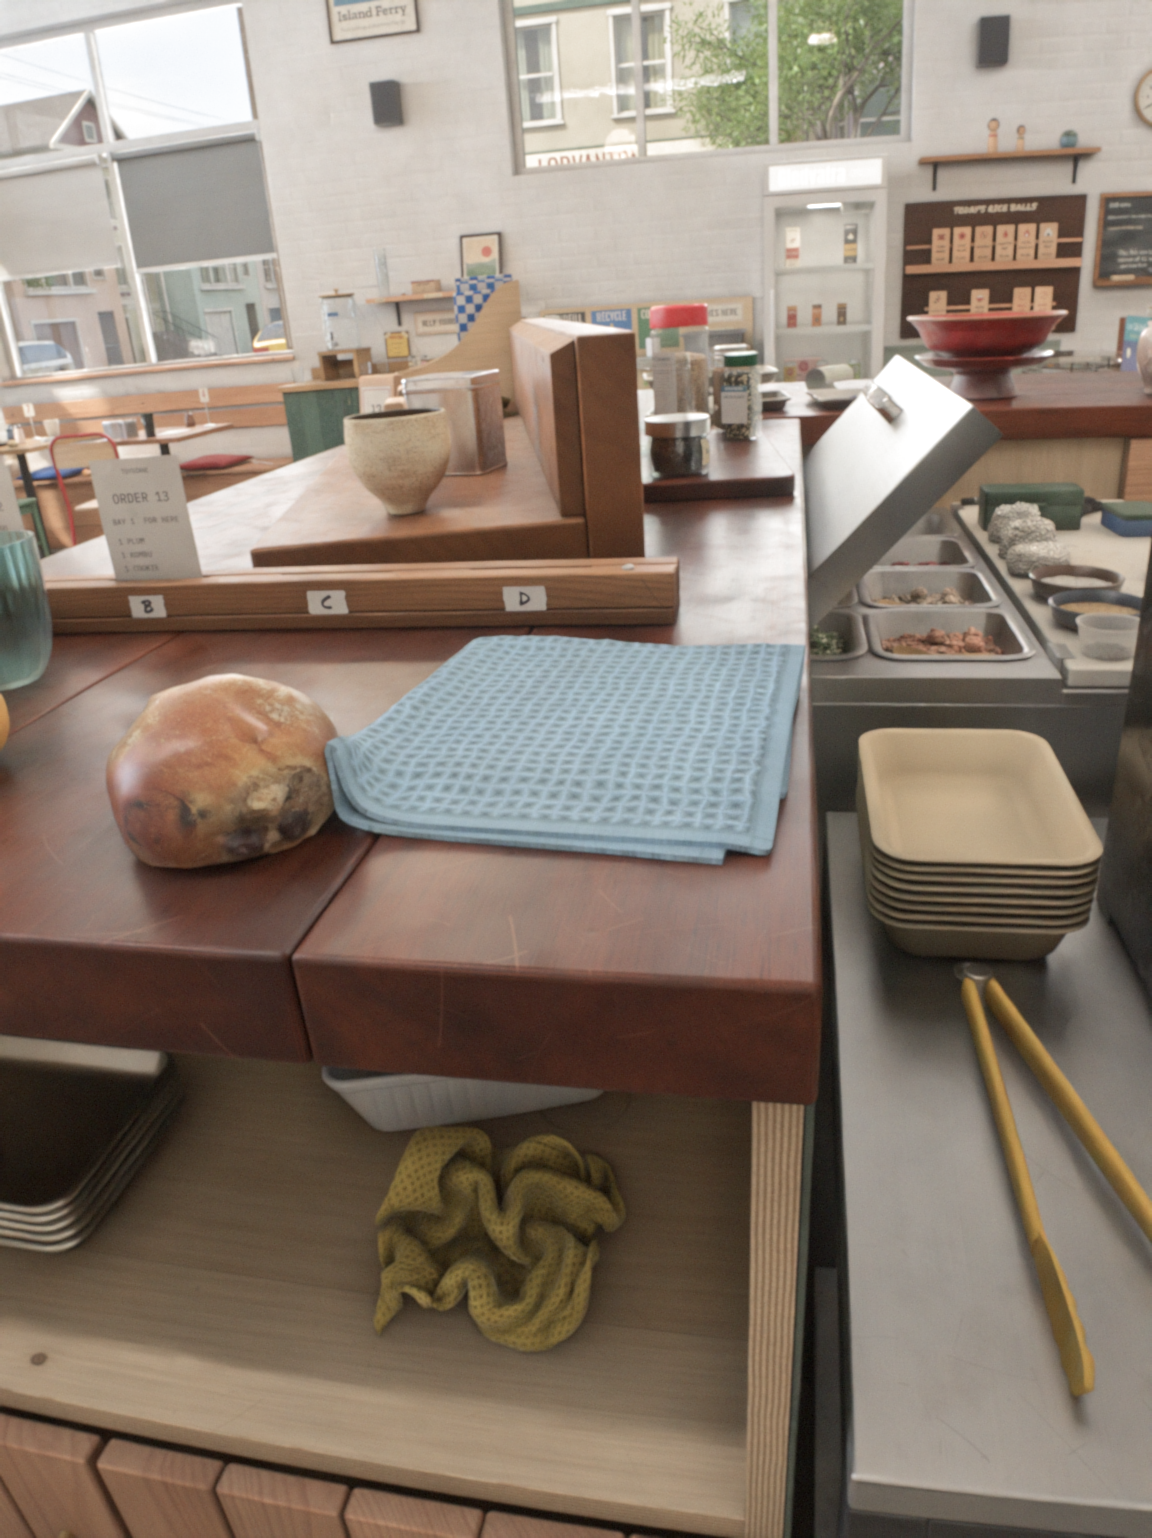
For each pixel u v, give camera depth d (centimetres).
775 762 44.6
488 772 45.6
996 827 81.2
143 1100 70.8
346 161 588.4
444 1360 57.4
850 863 88.7
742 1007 32.7
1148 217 523.9
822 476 133.6
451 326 615.9
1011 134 521.3
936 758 89.2
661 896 37.3
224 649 69.3
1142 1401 44.1
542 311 601.9
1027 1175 53.5
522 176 574.9
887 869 71.7
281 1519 52.9
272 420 660.0
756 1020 32.8
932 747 89.1
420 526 82.6
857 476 112.5
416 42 555.3
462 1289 58.5
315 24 560.2
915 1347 47.7
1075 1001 69.7
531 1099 73.6
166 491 71.7
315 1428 54.0
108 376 670.6
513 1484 50.8
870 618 113.5
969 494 170.7
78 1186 63.8
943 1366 46.6
